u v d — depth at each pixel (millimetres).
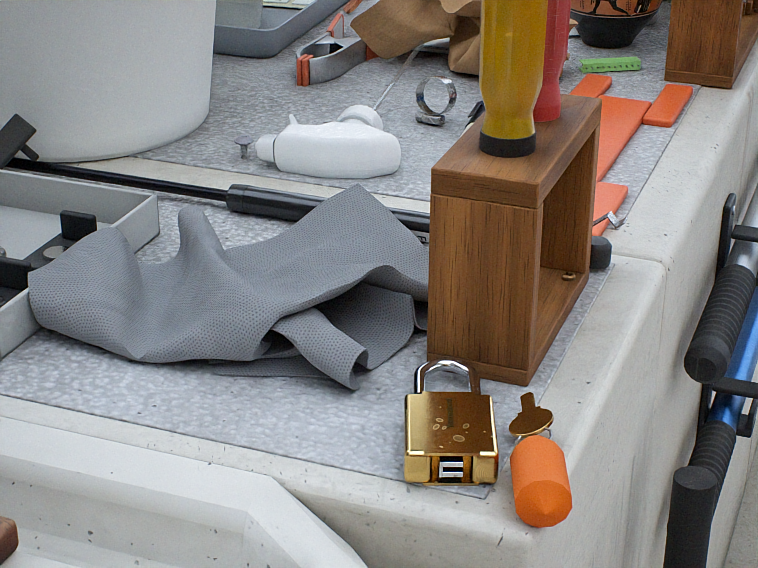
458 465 678
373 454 707
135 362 788
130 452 711
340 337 754
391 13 1225
